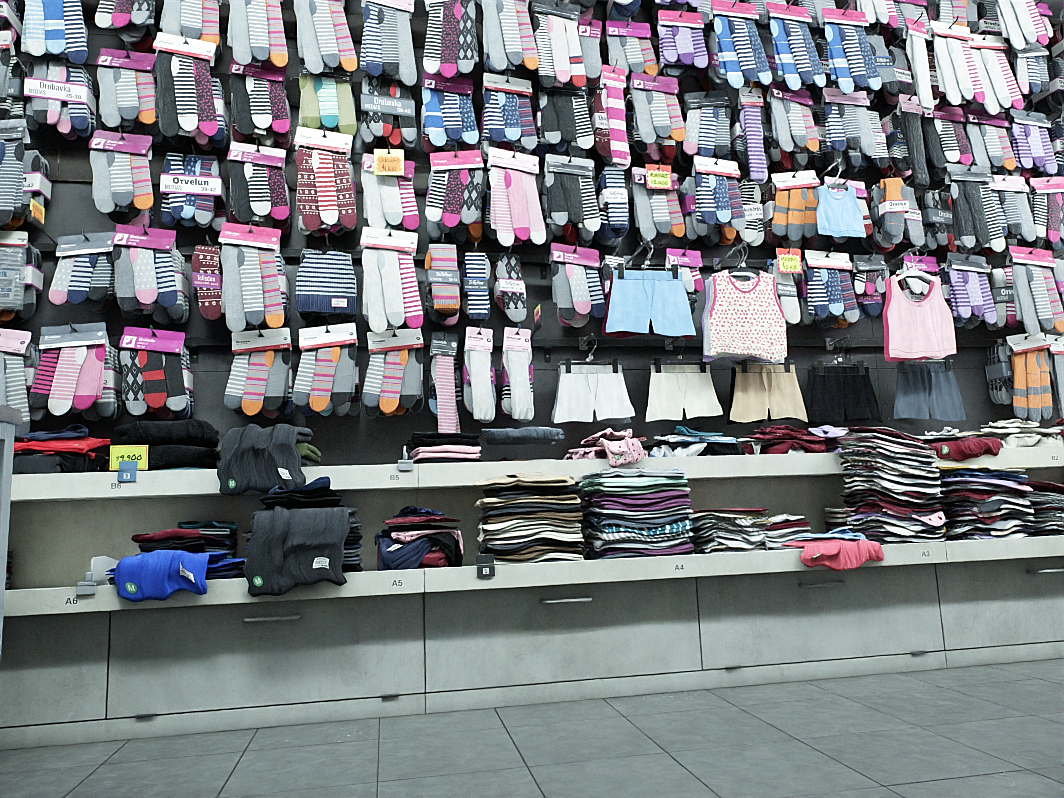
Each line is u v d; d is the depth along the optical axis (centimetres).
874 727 173.6
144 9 267.7
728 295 286.9
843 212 303.8
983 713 181.3
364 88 285.0
